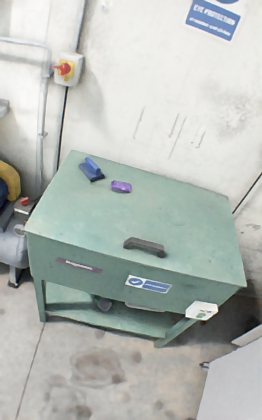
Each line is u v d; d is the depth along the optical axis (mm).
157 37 816
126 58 879
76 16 777
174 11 745
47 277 936
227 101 952
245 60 831
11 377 1082
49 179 1320
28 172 1300
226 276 850
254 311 1868
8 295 1415
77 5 749
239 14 719
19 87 979
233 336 1657
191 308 945
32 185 1361
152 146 1132
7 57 887
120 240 833
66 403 1080
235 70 863
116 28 803
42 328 1345
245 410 821
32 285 1520
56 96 1003
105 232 839
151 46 840
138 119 1050
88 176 1003
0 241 1177
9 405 972
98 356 1328
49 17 781
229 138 1063
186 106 989
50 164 1252
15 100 1022
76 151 1124
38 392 1076
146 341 1480
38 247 802
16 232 1179
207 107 981
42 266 883
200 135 1070
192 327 1637
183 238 926
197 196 1146
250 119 990
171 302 964
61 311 1264
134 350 1416
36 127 1112
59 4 745
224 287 857
